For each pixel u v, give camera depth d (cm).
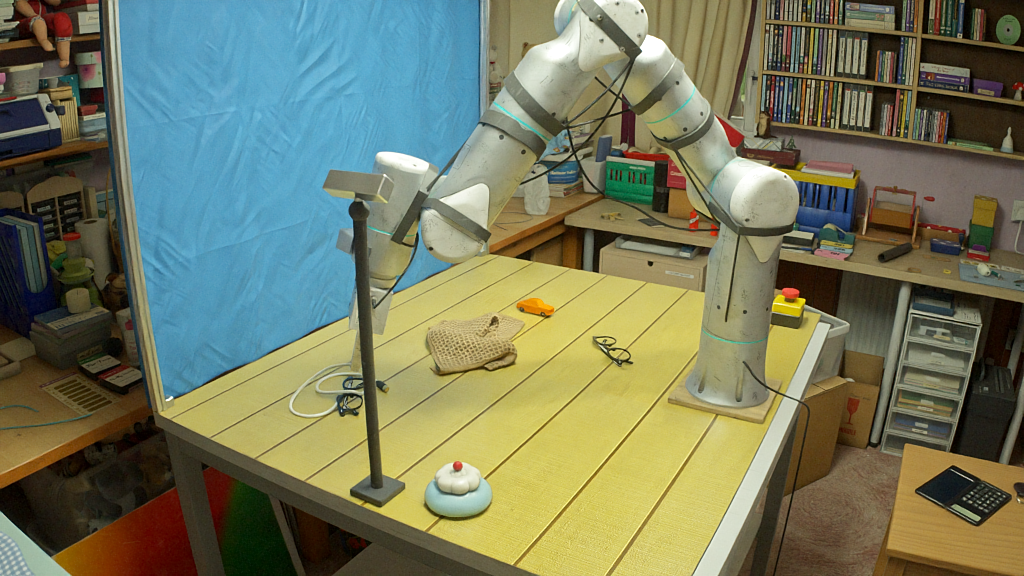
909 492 143.1
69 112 193.0
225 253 142.0
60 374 162.5
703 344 135.6
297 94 150.4
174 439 131.6
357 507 107.6
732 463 117.6
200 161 132.8
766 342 133.0
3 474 122.4
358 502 107.7
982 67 264.8
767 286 127.7
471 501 104.4
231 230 141.9
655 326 172.2
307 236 161.5
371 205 123.9
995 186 275.6
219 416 130.3
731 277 126.1
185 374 137.4
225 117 135.3
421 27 181.5
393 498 108.9
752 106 337.8
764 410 131.7
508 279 202.5
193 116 129.2
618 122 345.5
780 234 123.2
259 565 195.1
